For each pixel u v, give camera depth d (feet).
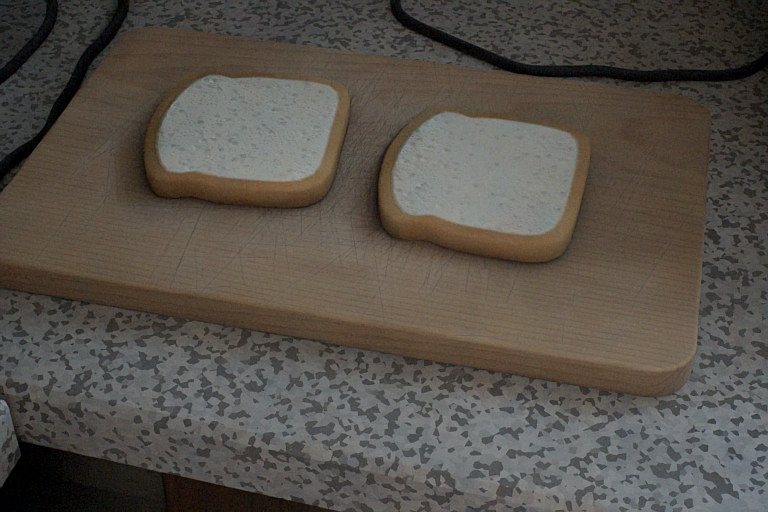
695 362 1.885
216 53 2.413
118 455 1.860
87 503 5.392
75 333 1.915
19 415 1.862
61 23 2.606
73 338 1.906
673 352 1.816
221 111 2.194
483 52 2.503
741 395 1.836
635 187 2.111
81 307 1.958
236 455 1.789
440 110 2.206
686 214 2.058
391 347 1.876
